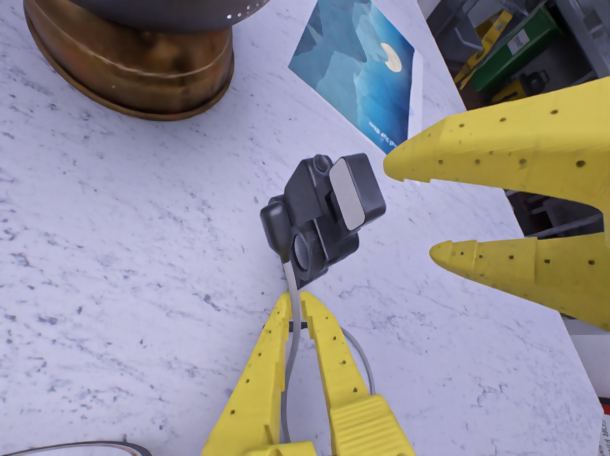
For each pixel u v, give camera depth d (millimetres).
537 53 2613
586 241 81
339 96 325
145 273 166
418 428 235
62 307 142
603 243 77
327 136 293
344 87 336
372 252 274
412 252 307
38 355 132
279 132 259
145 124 194
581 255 80
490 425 284
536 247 90
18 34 170
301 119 280
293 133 268
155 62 171
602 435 645
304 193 170
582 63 2545
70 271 148
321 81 315
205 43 190
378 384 228
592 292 73
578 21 2084
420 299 289
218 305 182
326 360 92
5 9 171
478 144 65
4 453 118
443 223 360
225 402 166
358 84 355
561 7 2155
